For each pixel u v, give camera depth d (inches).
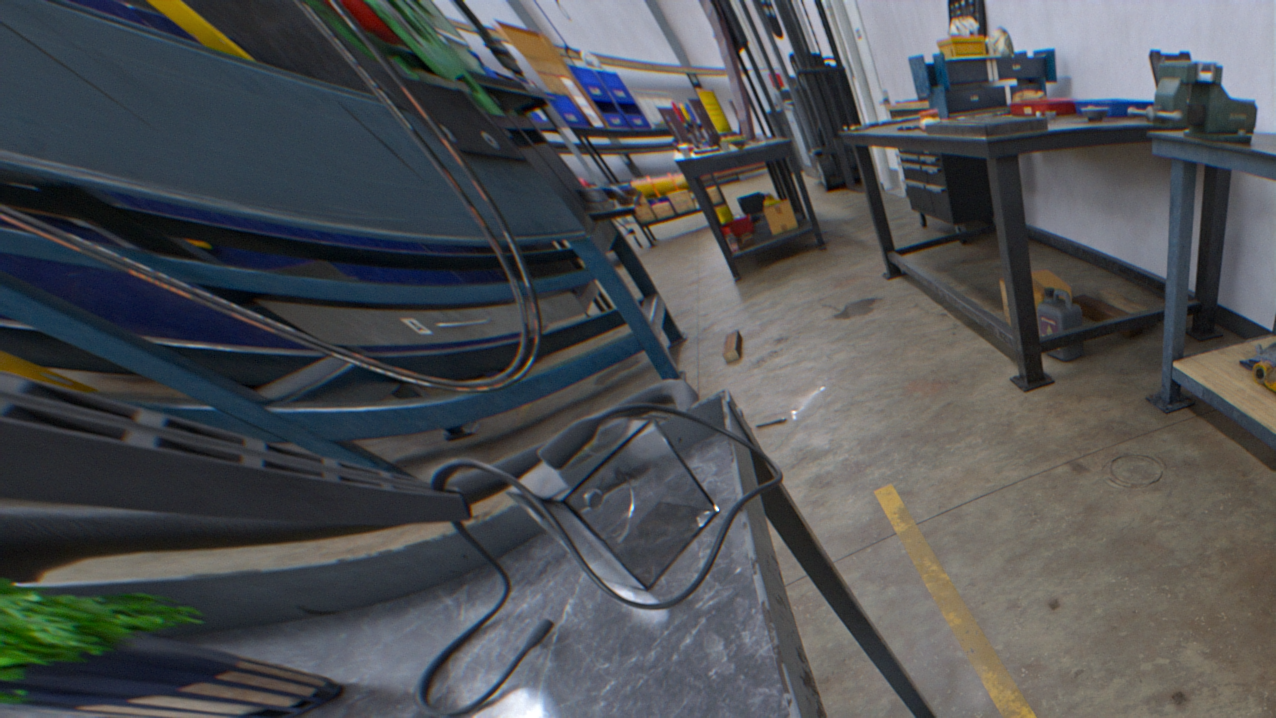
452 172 56.61
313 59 89.24
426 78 55.78
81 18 49.07
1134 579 55.28
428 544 10.28
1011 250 58.73
